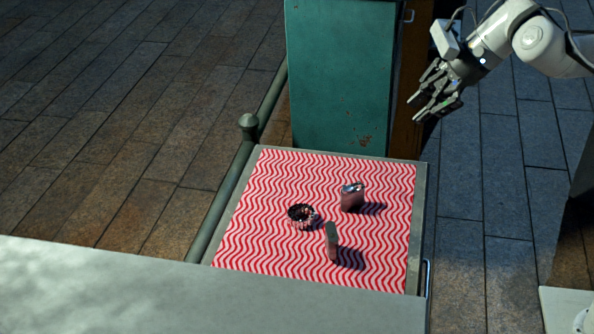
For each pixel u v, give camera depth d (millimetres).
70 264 501
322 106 1696
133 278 486
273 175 1326
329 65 1604
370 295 473
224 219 1220
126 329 429
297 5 1511
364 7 1477
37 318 438
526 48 937
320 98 1680
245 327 435
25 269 493
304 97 1689
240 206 1248
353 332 433
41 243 529
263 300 464
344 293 475
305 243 1159
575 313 1122
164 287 476
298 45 1585
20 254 513
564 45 942
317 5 1500
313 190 1282
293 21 1542
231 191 1427
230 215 1229
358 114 1688
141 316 443
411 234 1173
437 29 1037
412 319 448
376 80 1604
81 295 464
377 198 1257
